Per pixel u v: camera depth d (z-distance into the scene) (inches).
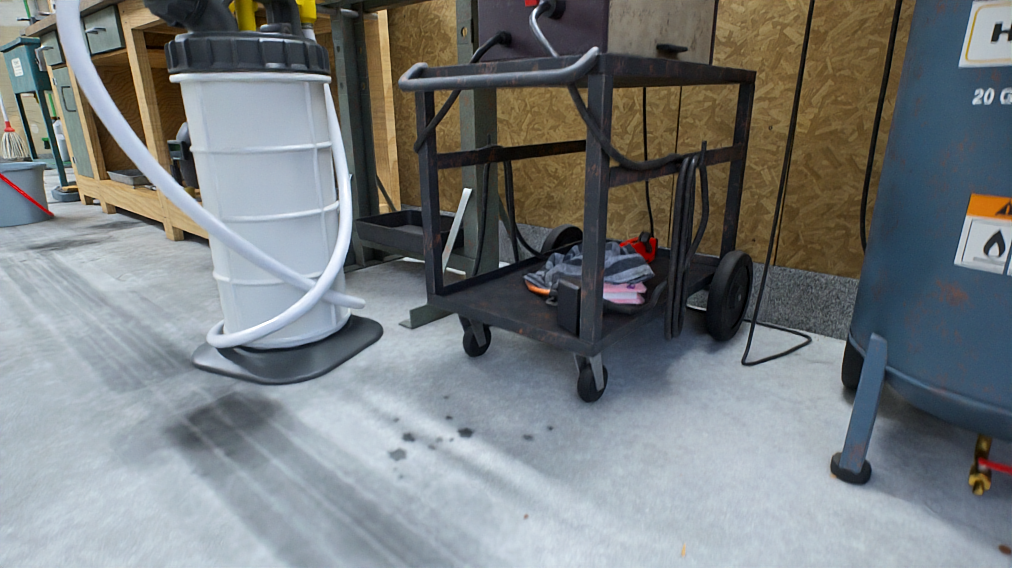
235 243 35.44
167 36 82.03
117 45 78.45
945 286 24.57
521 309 39.92
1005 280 22.71
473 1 47.64
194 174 91.18
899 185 26.65
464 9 48.16
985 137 22.48
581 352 32.51
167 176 32.10
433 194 38.69
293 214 39.70
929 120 24.68
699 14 39.57
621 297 40.87
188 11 33.90
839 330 46.46
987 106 22.28
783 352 43.72
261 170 38.00
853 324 31.10
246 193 38.26
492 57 36.52
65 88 105.55
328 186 42.30
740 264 44.40
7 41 177.73
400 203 79.84
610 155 28.37
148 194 87.42
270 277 40.32
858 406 28.52
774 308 49.61
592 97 28.04
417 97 36.76
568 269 42.30
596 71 27.44
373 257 72.04
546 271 43.91
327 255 42.59
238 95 36.28
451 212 75.41
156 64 101.03
